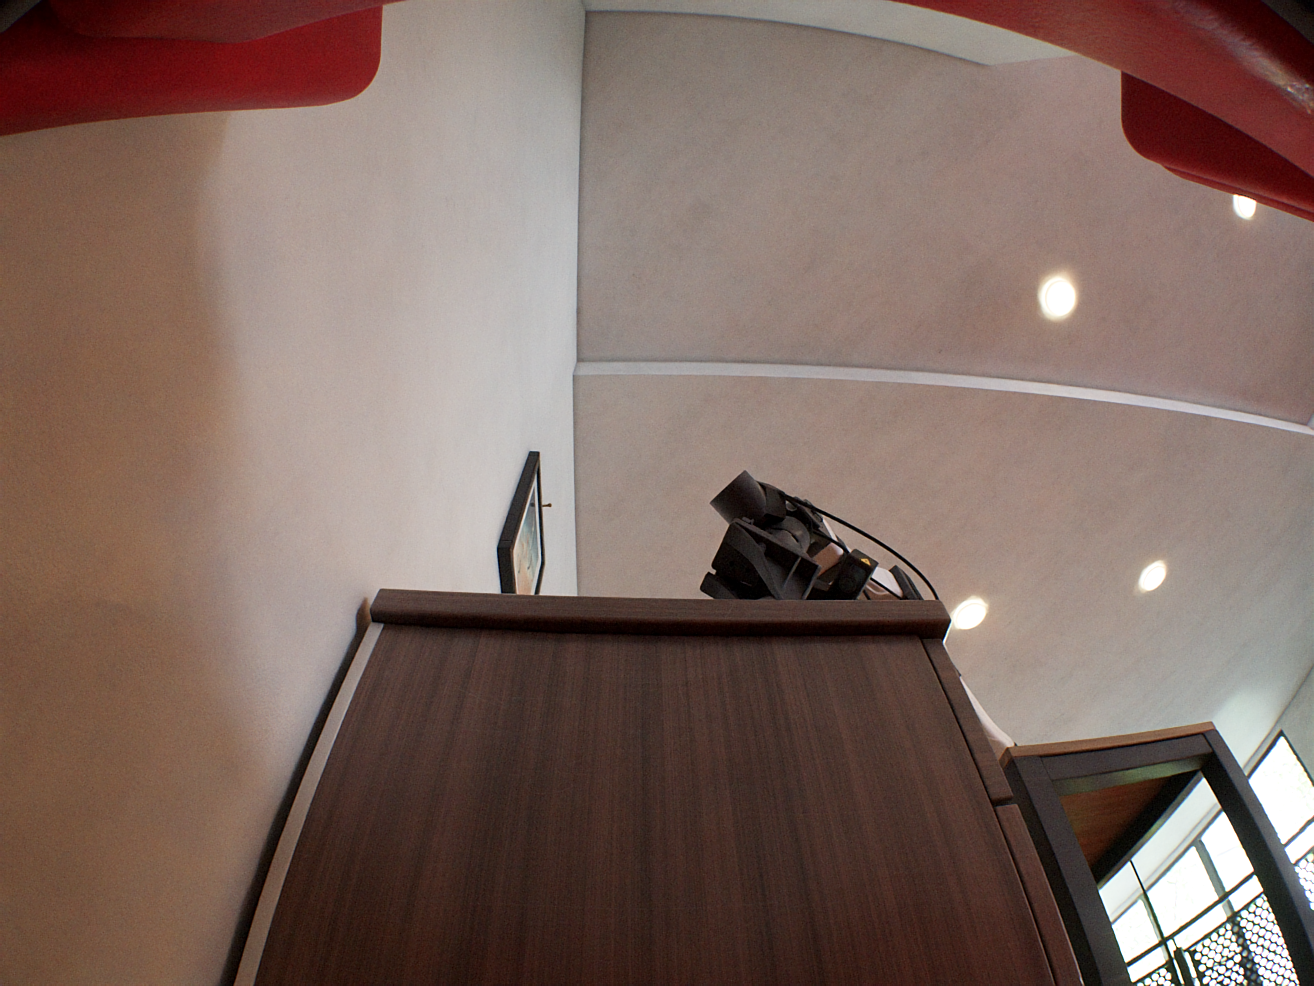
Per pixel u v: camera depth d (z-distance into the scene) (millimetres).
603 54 1734
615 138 1893
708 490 2431
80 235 160
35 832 136
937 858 332
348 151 390
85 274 169
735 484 749
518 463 1230
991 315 2217
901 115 1838
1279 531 2627
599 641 489
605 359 2303
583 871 326
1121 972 360
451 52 562
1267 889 414
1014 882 312
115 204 176
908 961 277
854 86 1791
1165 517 2550
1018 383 2319
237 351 299
